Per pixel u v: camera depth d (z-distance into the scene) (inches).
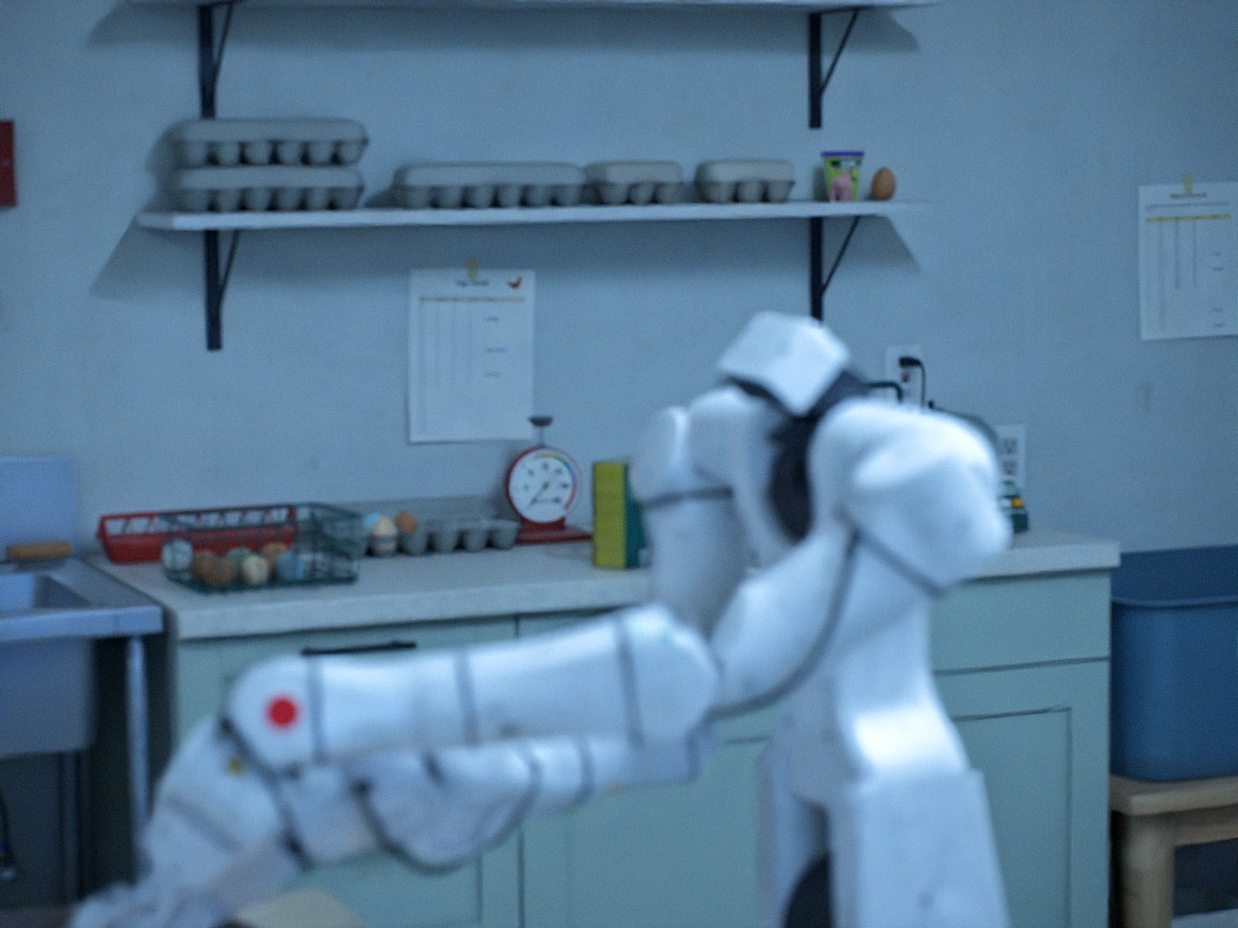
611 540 163.71
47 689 152.01
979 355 195.69
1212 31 200.62
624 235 184.48
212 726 87.55
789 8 183.32
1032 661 172.51
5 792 172.02
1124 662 178.99
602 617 91.21
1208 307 202.55
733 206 176.85
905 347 193.12
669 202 180.18
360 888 157.20
